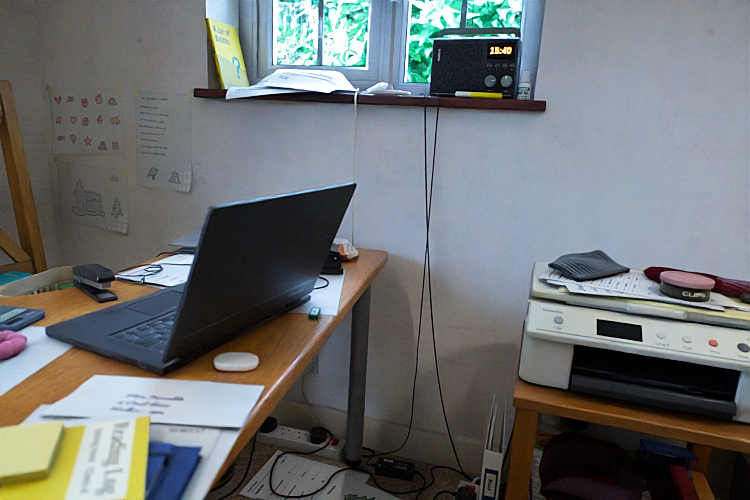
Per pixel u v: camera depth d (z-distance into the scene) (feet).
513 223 4.502
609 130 4.129
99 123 5.613
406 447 5.212
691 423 2.938
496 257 4.606
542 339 3.201
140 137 5.487
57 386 2.131
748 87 3.796
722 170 3.950
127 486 1.425
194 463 1.622
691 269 4.152
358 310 4.665
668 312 3.079
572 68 4.120
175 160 5.408
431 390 5.059
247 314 2.650
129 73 5.374
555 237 4.419
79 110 5.656
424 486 4.811
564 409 3.063
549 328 3.139
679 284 3.133
